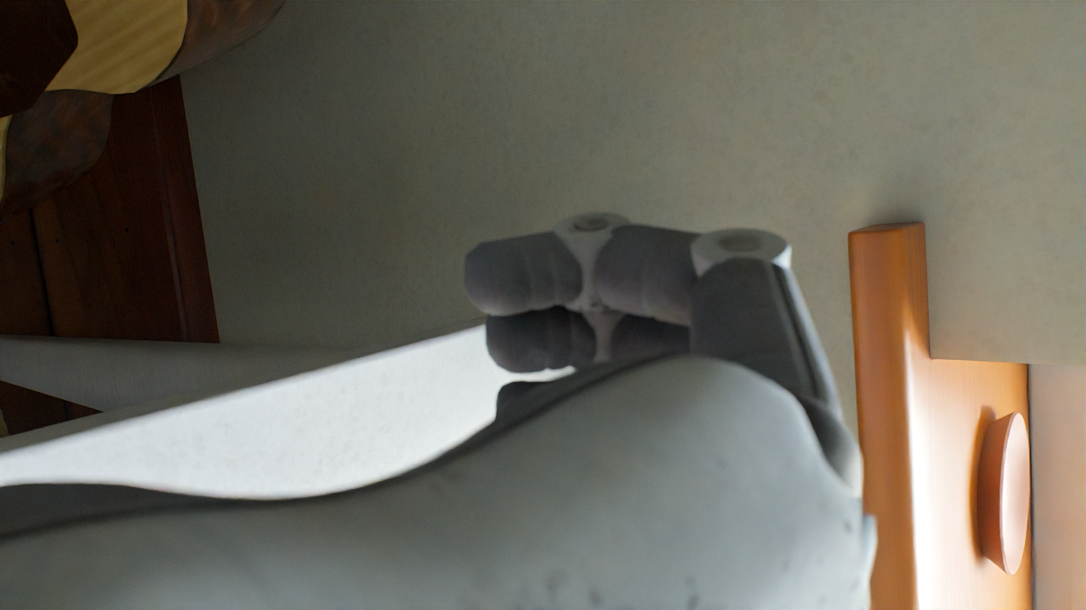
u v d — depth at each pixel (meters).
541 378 0.348
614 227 0.114
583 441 0.056
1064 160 0.343
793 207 0.425
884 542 0.375
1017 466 0.542
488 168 0.562
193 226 0.839
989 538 0.475
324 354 0.431
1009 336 0.368
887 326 0.360
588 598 0.050
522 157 0.540
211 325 0.849
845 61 0.396
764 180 0.433
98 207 0.893
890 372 0.362
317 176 0.694
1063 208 0.346
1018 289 0.363
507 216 0.558
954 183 0.373
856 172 0.401
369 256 0.665
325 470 0.261
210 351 0.496
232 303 0.824
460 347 0.310
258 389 0.243
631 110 0.479
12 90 0.469
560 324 0.121
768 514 0.057
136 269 0.921
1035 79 0.346
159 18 0.402
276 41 0.702
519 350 0.120
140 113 0.853
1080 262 0.346
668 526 0.054
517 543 0.051
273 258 0.760
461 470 0.056
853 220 0.405
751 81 0.428
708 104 0.447
